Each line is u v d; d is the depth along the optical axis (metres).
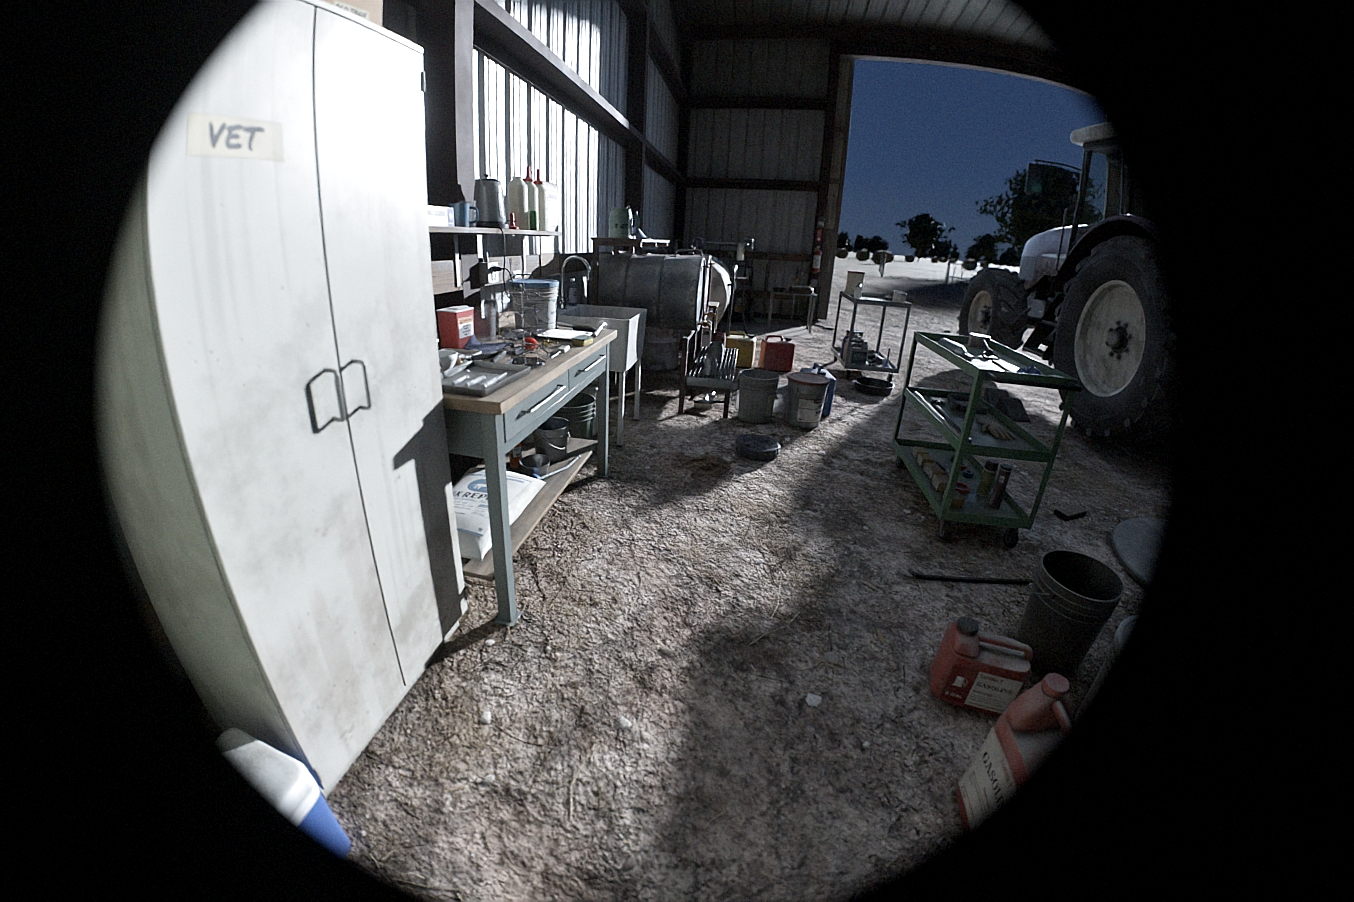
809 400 3.530
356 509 1.079
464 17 1.906
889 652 1.577
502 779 1.139
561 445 2.481
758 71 7.880
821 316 8.959
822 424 3.716
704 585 1.918
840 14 6.959
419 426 1.289
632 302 3.671
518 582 1.892
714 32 7.746
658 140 6.924
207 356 0.701
